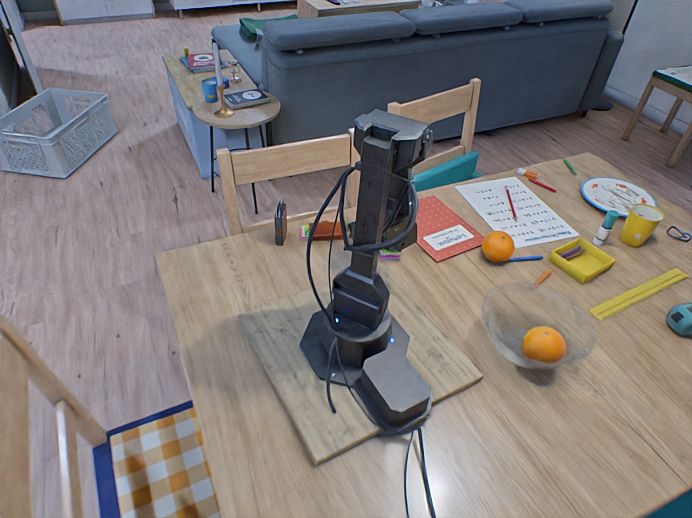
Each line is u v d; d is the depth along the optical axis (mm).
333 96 2543
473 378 894
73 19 4725
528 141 3240
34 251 2254
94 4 4695
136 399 1695
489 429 836
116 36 4539
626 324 1029
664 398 895
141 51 4265
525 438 826
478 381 905
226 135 2649
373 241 758
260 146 2778
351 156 1362
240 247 1175
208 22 4957
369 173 693
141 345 1870
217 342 957
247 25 3281
